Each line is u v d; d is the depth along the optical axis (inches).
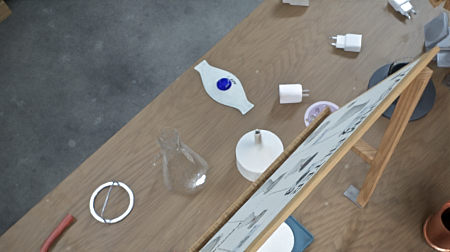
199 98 43.75
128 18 90.25
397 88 20.96
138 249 38.61
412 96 23.63
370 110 21.77
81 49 87.74
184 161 41.44
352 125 22.38
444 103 43.31
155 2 91.60
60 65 86.50
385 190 40.28
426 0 47.66
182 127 42.67
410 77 21.09
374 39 45.98
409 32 46.25
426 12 47.11
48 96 84.12
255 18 47.04
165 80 85.10
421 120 42.70
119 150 41.89
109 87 84.68
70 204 40.09
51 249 38.68
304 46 45.76
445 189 40.26
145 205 39.99
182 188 40.52
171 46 87.80
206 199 40.14
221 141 42.12
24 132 81.54
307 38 46.10
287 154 32.44
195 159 41.50
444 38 42.00
